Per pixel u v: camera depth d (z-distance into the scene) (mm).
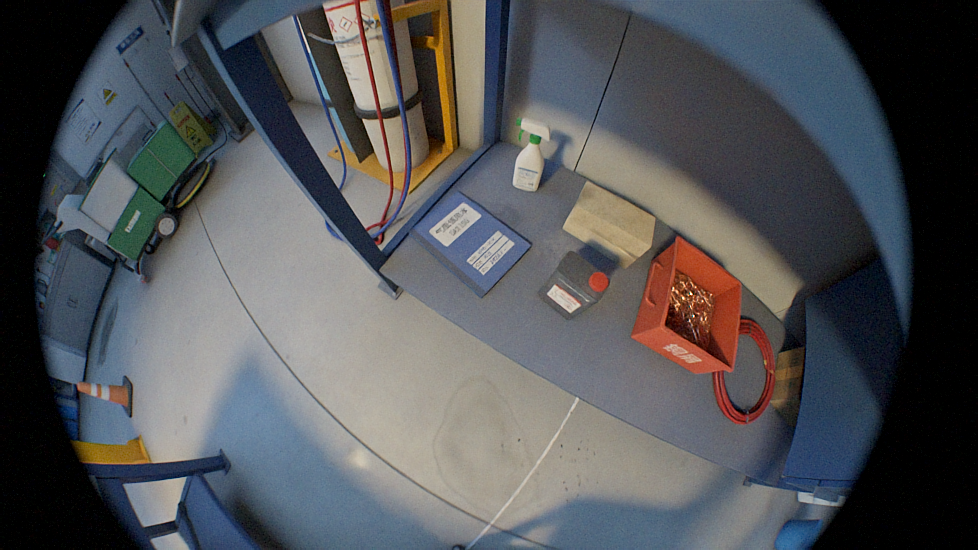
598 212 590
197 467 361
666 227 728
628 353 565
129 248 661
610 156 734
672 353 494
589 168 831
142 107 751
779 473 273
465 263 662
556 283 514
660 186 689
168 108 1093
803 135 209
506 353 578
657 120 527
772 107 244
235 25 77
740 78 266
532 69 628
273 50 1054
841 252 229
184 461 327
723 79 303
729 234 603
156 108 925
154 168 698
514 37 556
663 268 550
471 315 619
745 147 380
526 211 747
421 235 700
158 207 832
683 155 549
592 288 451
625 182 777
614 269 665
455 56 712
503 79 658
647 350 564
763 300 627
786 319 559
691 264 552
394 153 942
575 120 704
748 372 493
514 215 741
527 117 803
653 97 481
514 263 672
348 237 499
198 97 1393
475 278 644
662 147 581
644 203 788
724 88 318
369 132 863
